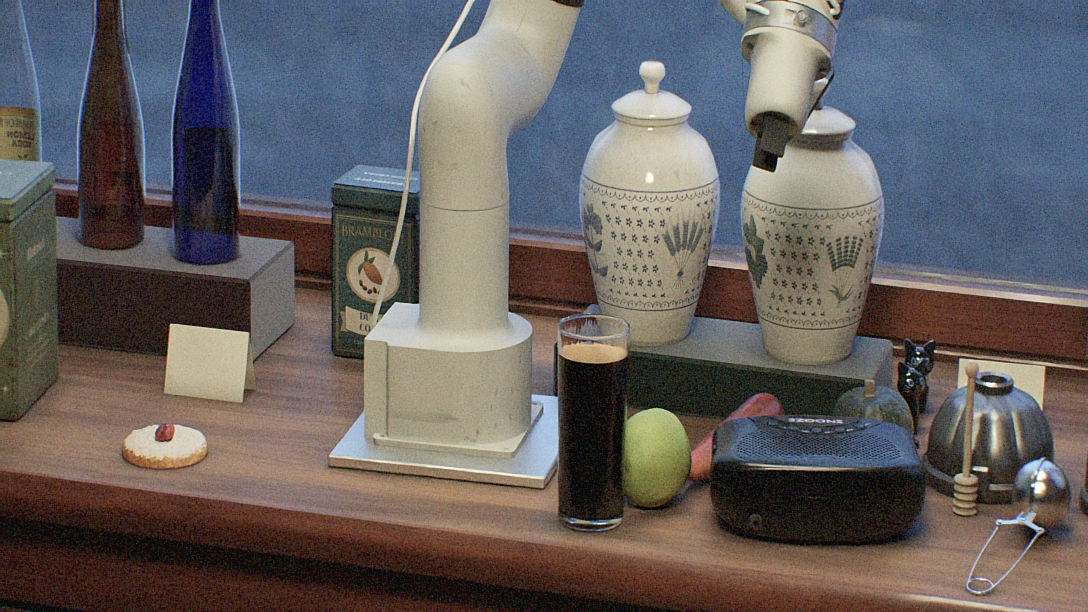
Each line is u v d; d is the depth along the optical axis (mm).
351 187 3016
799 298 2872
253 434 2856
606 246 2914
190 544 2755
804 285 2865
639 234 2894
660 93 2927
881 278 3081
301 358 3051
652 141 2900
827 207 2846
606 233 2909
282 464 2788
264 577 2741
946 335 3071
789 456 2631
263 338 3056
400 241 3009
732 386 2903
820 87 2874
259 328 3043
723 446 2661
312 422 2888
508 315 2869
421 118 2772
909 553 2627
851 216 2853
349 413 2912
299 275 3254
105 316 3054
